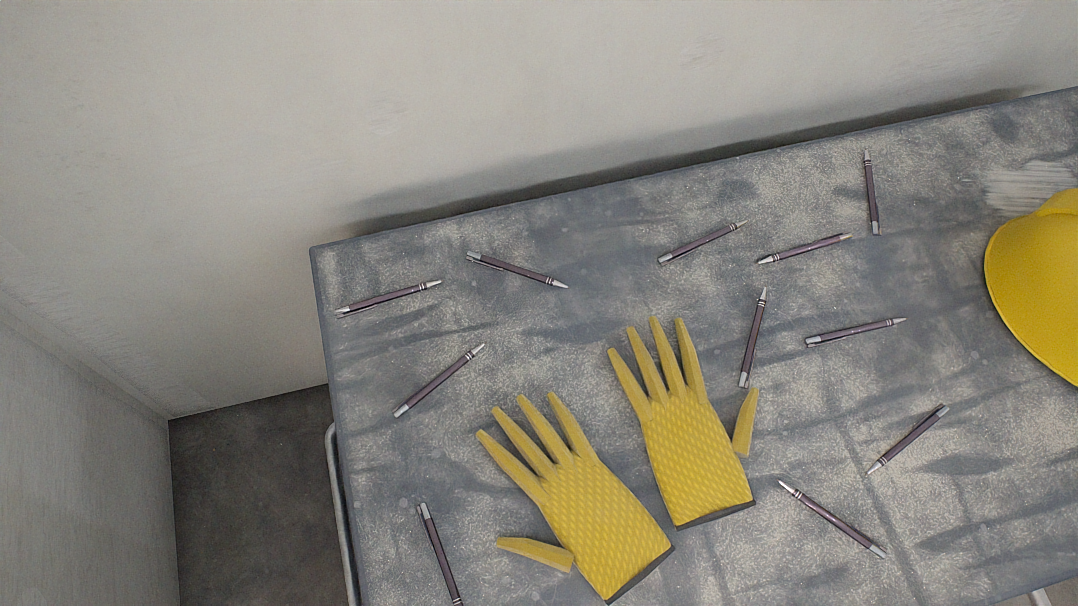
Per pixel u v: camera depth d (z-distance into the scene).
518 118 1.015
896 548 0.829
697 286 0.962
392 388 0.901
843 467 0.867
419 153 1.028
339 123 0.935
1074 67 1.257
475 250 0.980
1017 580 0.815
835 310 0.951
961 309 0.953
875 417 0.892
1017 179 1.038
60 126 0.821
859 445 0.878
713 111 1.113
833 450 0.875
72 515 1.154
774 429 0.885
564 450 0.847
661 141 1.149
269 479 1.565
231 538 1.514
